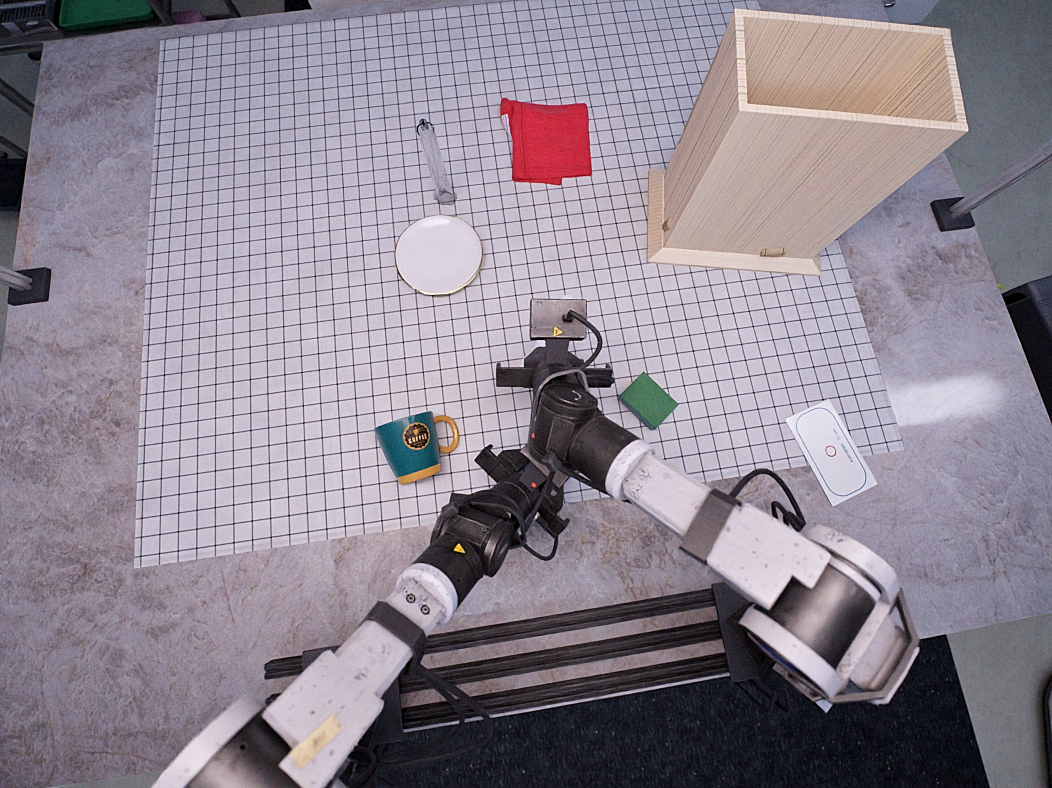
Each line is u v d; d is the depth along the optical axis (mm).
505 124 819
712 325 757
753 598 305
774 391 733
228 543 668
